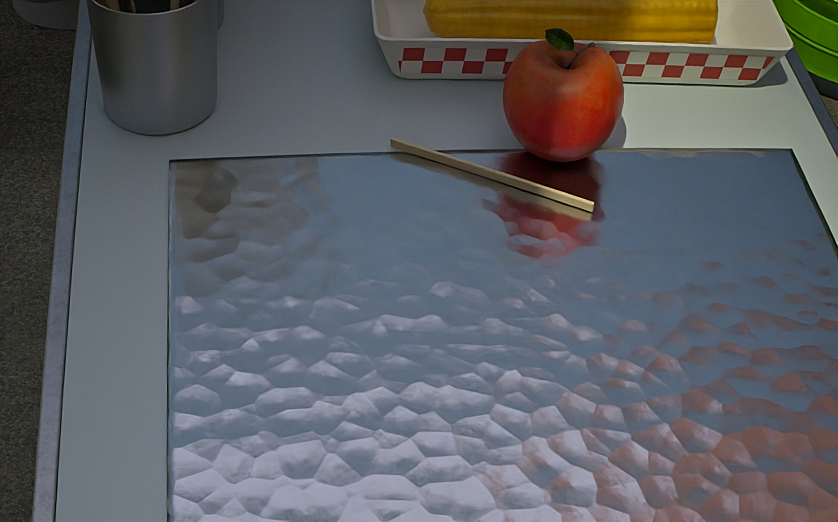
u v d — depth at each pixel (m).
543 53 0.662
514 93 0.662
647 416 0.589
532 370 0.602
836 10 1.891
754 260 0.656
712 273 0.648
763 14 0.748
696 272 0.648
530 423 0.583
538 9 0.720
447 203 0.669
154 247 0.643
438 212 0.665
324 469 0.563
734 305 0.635
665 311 0.630
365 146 0.696
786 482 0.570
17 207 1.788
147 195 0.666
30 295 1.687
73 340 0.603
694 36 0.733
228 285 0.627
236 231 0.650
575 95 0.649
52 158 1.854
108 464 0.561
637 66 0.726
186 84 0.674
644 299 0.634
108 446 0.567
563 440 0.579
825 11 1.908
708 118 0.727
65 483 0.554
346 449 0.570
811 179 0.700
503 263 0.644
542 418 0.586
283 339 0.607
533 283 0.637
